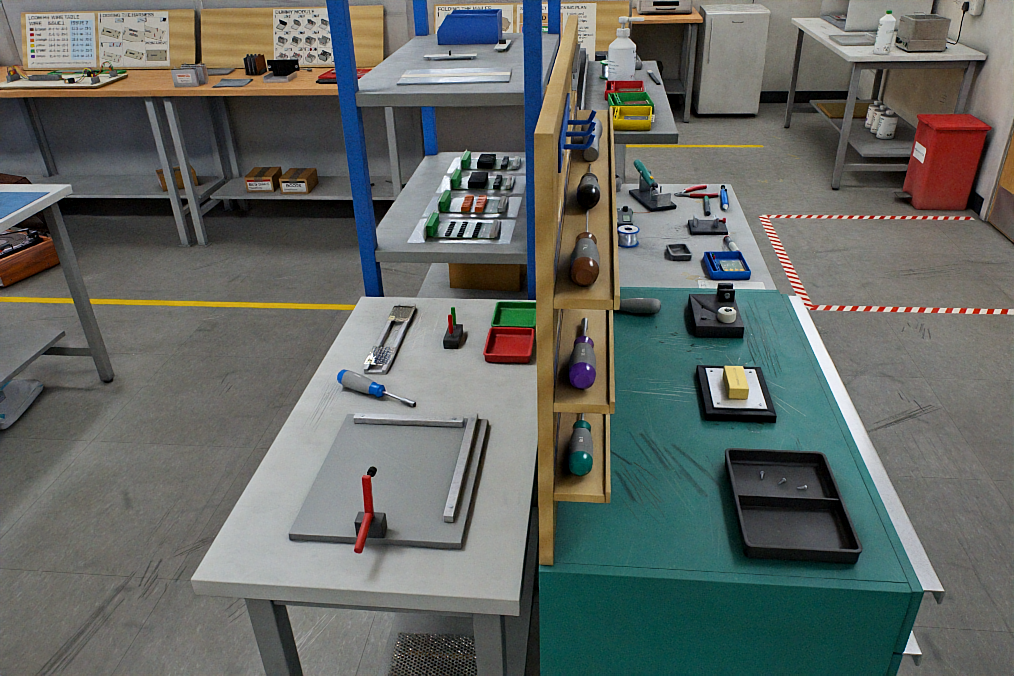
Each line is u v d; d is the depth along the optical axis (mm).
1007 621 1992
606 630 1029
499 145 4572
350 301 3706
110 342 3424
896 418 2764
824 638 993
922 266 3855
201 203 5001
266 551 1101
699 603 986
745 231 2079
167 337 3449
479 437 1299
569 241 935
